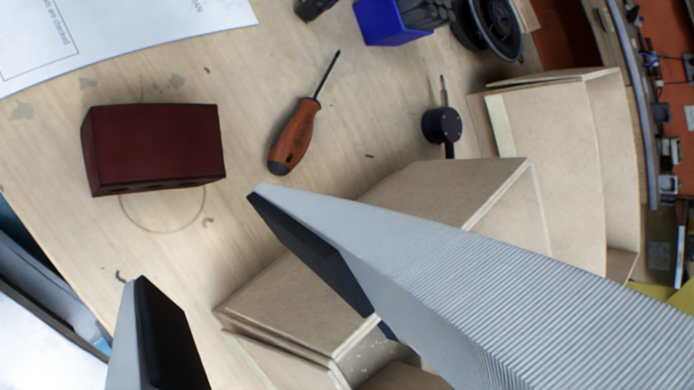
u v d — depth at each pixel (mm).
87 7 186
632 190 450
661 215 1459
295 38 268
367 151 333
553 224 396
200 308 291
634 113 962
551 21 1254
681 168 1221
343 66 297
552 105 307
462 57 372
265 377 280
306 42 274
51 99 199
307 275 248
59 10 178
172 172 206
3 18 162
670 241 1491
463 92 385
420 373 377
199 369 60
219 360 310
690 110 983
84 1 183
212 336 302
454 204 233
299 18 264
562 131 318
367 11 275
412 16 250
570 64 1363
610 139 433
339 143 316
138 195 247
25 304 280
